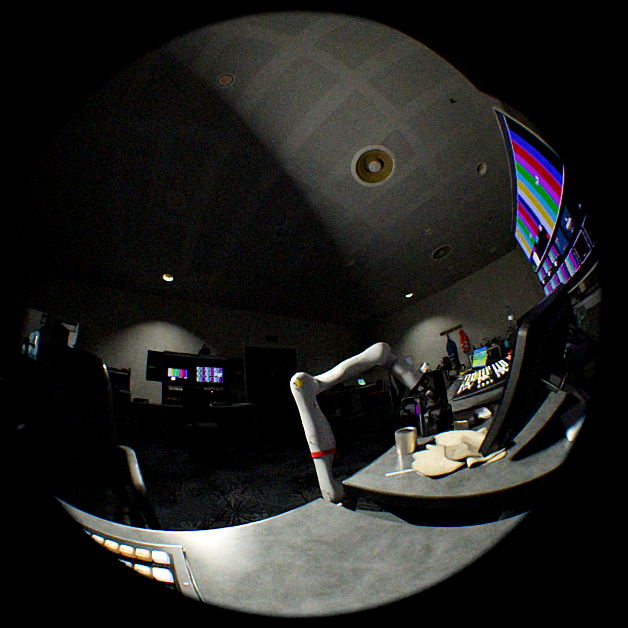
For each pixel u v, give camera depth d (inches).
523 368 3.74
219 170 57.01
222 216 80.04
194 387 117.43
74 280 78.67
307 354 206.35
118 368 93.40
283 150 53.76
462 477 5.46
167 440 75.38
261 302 171.63
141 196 54.30
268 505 35.27
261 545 3.99
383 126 41.78
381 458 14.00
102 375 19.01
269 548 3.79
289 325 207.55
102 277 91.57
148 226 71.41
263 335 183.82
